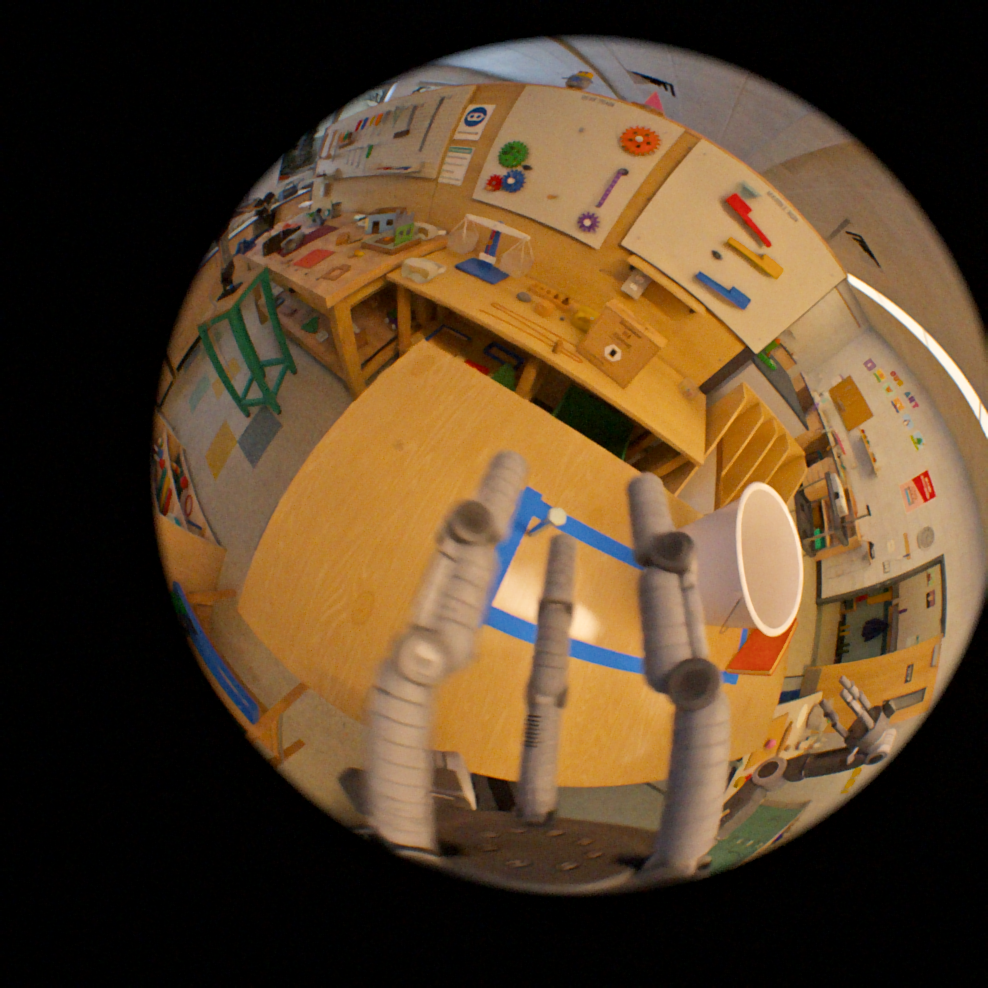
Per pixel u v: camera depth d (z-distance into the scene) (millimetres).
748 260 592
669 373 1056
